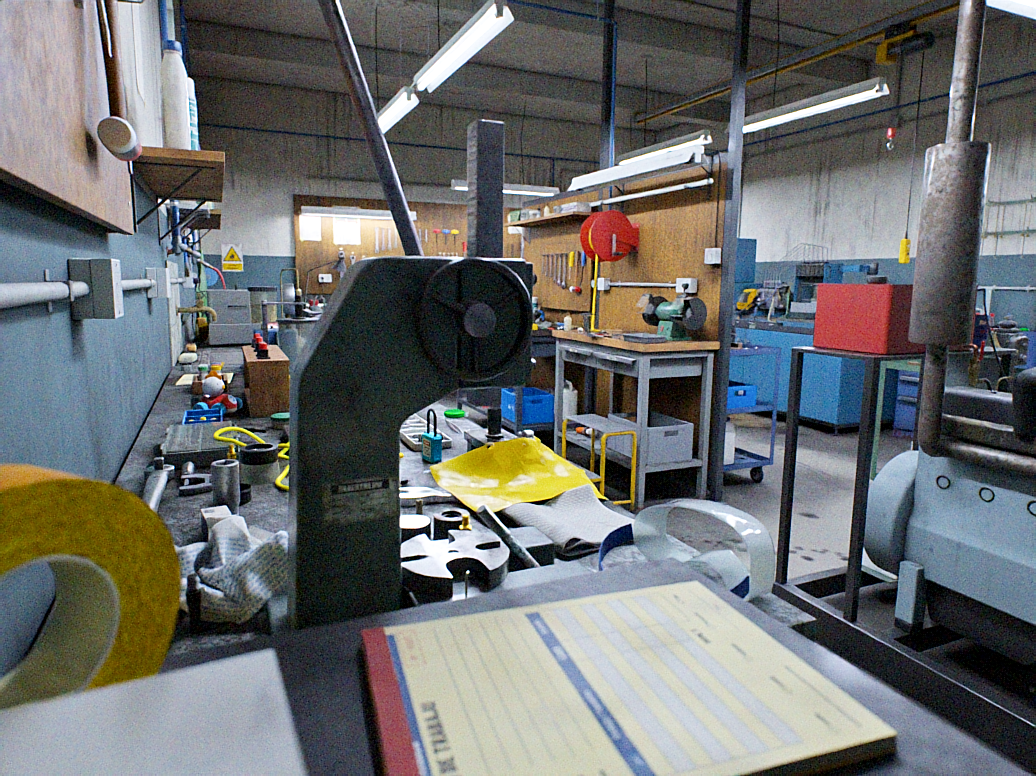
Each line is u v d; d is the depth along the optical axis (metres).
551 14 4.561
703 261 3.621
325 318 0.526
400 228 0.597
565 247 4.967
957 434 1.911
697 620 0.367
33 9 0.560
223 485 0.838
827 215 6.297
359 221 7.231
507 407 4.820
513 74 6.171
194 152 1.464
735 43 3.328
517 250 8.042
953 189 1.762
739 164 3.389
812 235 6.466
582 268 4.694
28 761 0.178
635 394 4.277
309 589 0.517
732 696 0.300
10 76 0.485
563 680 0.311
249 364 1.465
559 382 4.239
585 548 0.775
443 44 5.540
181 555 0.651
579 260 4.784
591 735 0.273
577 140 8.214
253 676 0.217
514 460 1.036
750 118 4.666
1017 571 1.800
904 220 5.596
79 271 0.827
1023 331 4.625
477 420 5.694
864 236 5.948
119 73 0.809
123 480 1.019
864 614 2.422
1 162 0.455
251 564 0.608
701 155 3.295
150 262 1.845
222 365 2.233
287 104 6.814
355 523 0.525
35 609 0.618
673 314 3.549
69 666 0.268
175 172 1.647
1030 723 1.649
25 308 0.633
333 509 0.516
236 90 6.607
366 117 0.570
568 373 5.092
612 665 0.323
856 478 2.083
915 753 0.276
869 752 0.273
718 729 0.278
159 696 0.206
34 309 0.664
